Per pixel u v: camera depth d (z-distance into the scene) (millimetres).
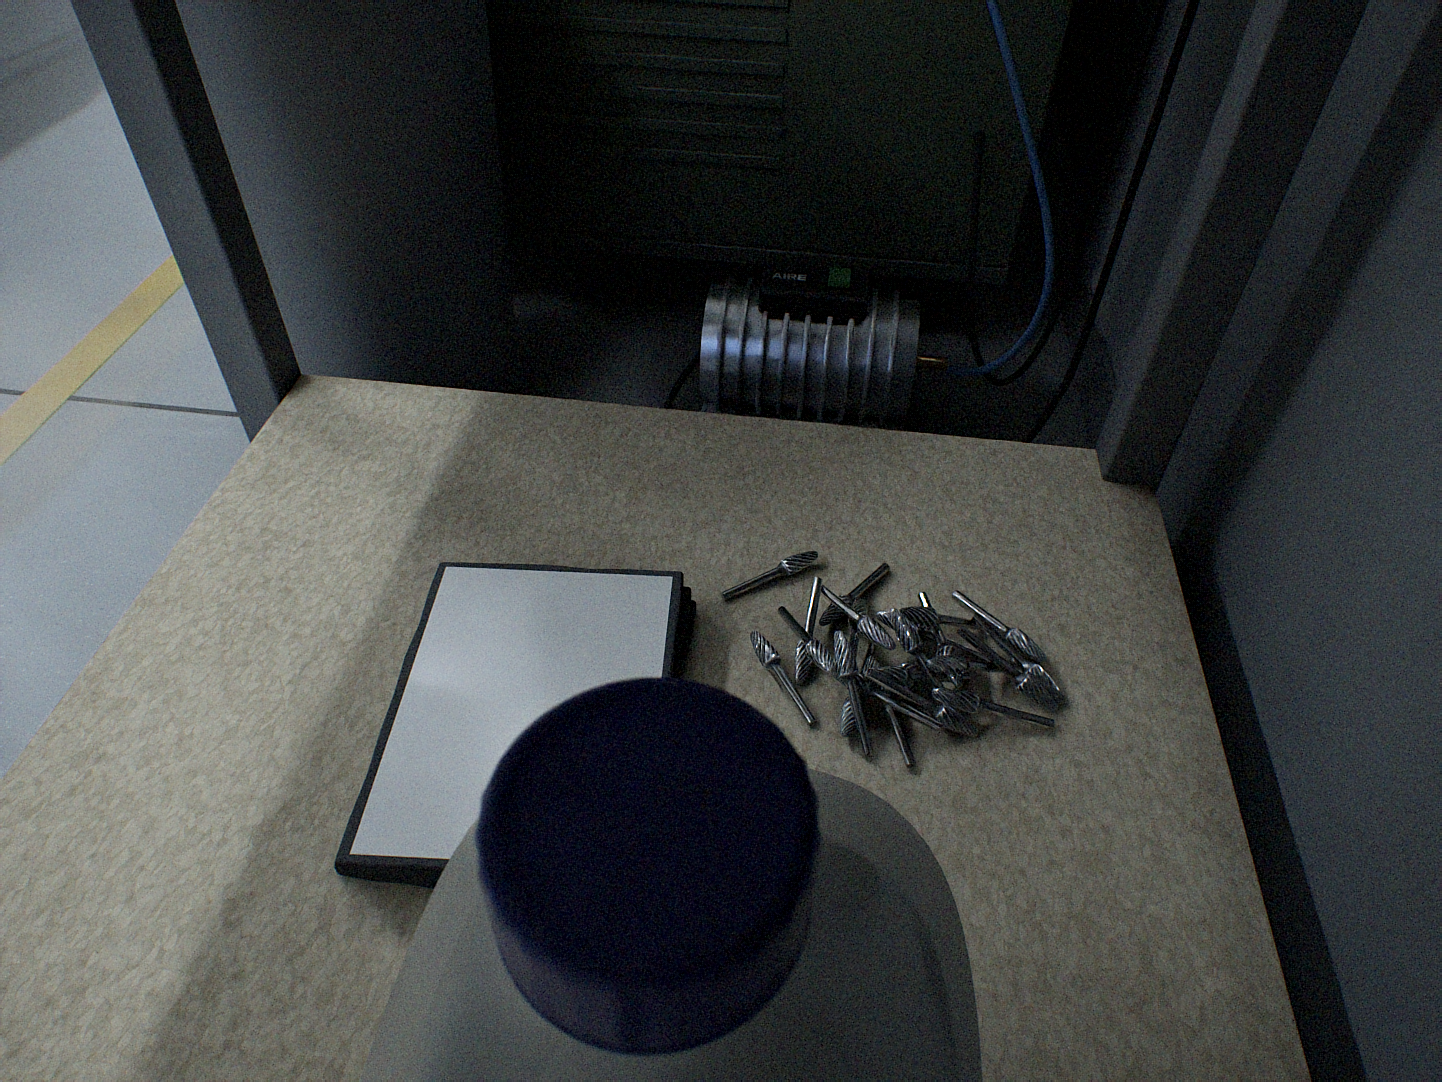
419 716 521
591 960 109
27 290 1193
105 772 524
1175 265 601
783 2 899
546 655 551
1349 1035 479
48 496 938
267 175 752
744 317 921
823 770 533
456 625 565
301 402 753
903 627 558
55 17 1872
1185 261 586
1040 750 544
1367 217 541
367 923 469
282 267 814
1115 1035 440
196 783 521
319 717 551
